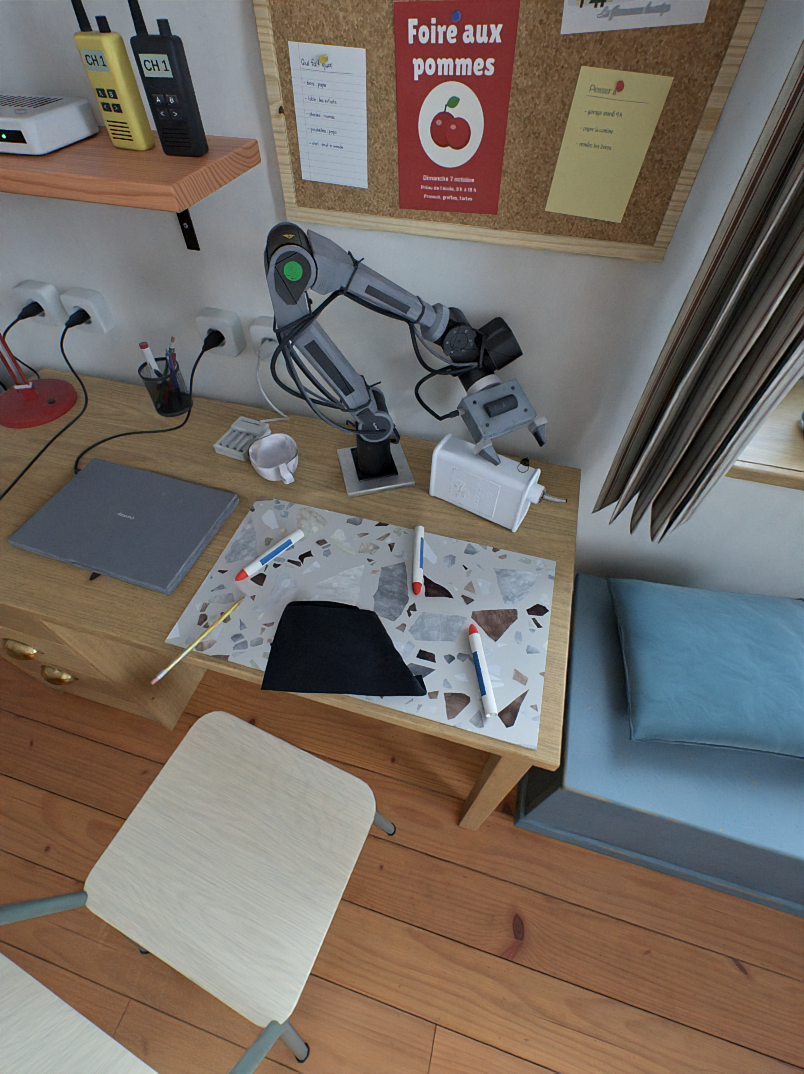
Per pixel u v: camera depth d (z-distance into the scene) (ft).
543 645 2.367
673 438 2.464
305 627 2.340
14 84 2.485
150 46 1.875
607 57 1.810
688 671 2.807
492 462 2.594
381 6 1.874
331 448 3.290
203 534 2.714
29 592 2.558
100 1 2.133
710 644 2.888
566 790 2.731
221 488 3.047
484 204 2.272
